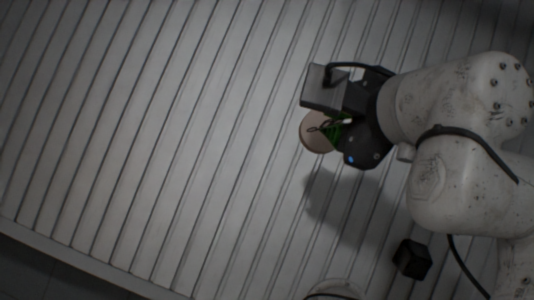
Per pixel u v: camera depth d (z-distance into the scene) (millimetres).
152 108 939
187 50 953
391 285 909
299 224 917
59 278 1711
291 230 928
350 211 922
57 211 914
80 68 959
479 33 966
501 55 359
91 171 924
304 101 477
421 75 417
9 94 939
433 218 351
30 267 1714
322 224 918
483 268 915
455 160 346
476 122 348
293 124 939
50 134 943
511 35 977
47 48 963
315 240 915
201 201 920
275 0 967
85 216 914
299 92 958
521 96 361
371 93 496
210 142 933
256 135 948
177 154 941
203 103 941
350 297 712
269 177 927
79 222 921
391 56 957
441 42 962
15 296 1700
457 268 911
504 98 353
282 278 906
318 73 480
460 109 358
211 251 922
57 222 921
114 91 942
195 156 929
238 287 903
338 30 961
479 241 917
